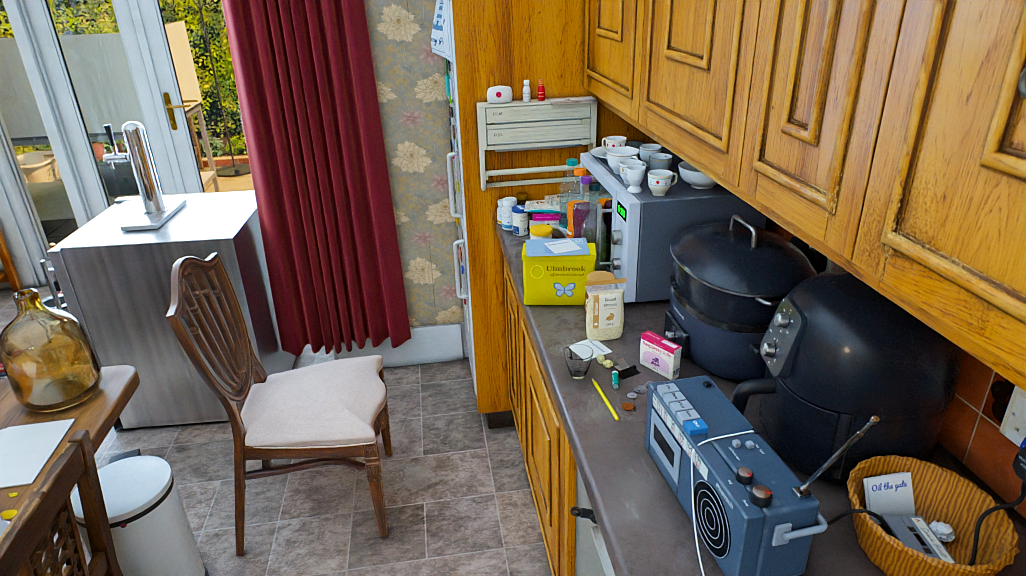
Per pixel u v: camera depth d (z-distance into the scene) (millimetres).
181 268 1943
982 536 971
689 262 1396
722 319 1349
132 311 2571
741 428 1046
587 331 1575
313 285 2907
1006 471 1077
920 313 833
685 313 1433
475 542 2207
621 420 1305
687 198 1623
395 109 2706
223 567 2143
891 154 788
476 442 2672
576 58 2162
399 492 2428
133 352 2647
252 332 2658
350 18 2399
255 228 2766
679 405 1087
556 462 1603
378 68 2630
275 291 2866
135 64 3786
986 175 659
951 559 954
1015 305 630
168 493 1895
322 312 2886
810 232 970
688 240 1454
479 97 2169
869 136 823
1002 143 633
